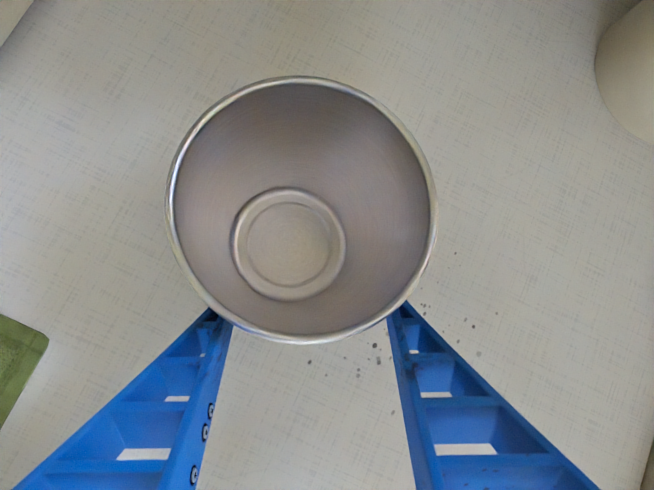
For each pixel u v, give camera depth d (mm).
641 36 198
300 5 207
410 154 124
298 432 178
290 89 122
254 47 200
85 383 168
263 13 203
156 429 100
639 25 201
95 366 170
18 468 161
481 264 201
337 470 178
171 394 116
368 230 165
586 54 228
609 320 207
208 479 170
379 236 154
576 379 200
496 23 222
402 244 134
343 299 149
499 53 220
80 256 175
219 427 173
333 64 205
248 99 119
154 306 176
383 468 181
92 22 190
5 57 182
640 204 219
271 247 186
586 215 213
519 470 84
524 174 212
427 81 211
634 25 204
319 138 148
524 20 225
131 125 186
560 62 225
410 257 124
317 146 153
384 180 143
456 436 102
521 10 226
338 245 191
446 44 216
